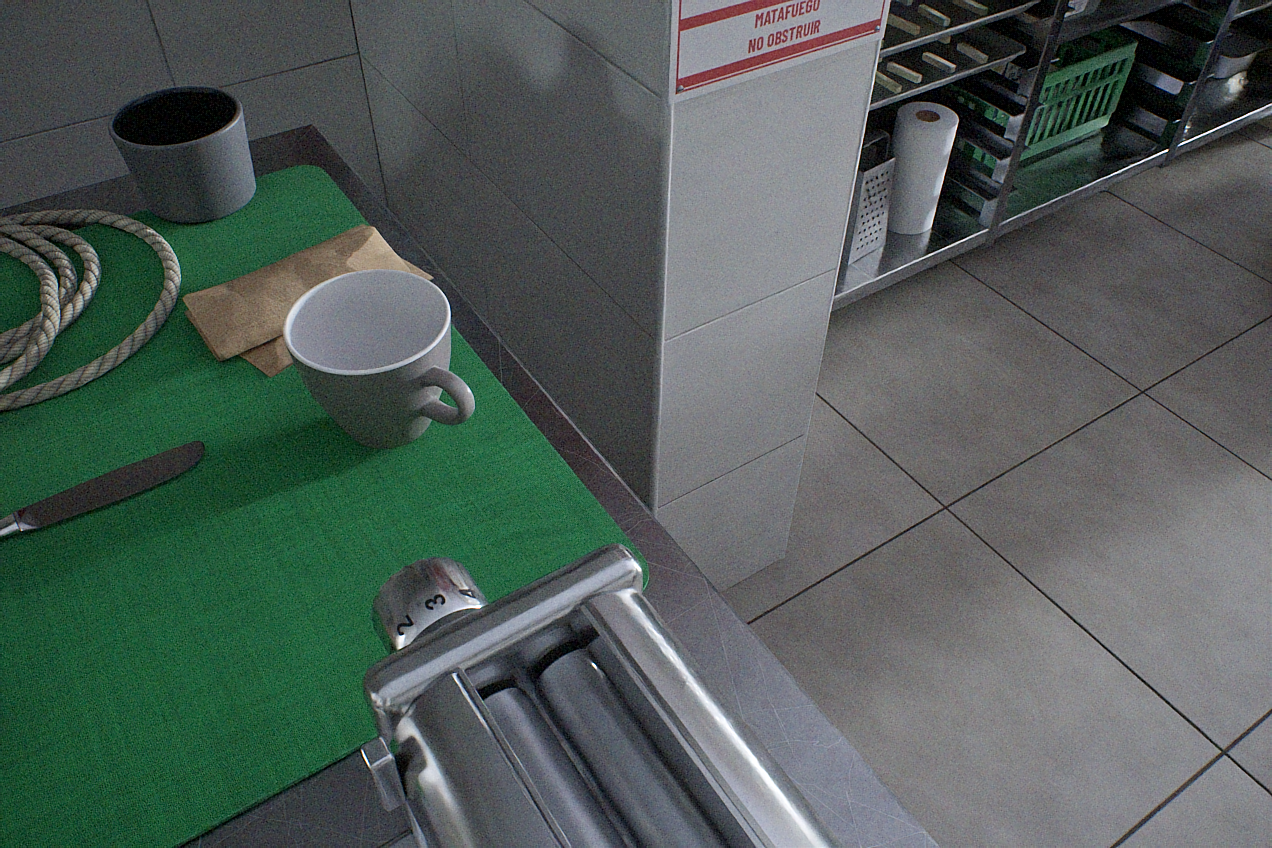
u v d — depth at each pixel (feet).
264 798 1.373
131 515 1.716
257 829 1.350
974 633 4.938
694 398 3.925
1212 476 5.704
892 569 5.207
